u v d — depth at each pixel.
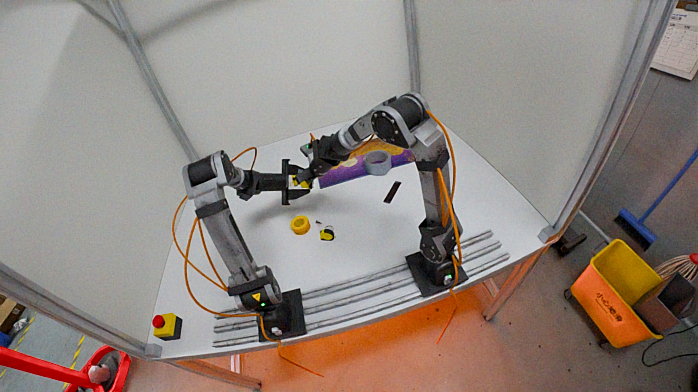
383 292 0.607
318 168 0.678
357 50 1.113
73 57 0.482
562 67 0.433
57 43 0.420
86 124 0.539
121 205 0.656
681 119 0.619
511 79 0.623
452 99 1.006
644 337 0.569
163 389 1.048
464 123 0.982
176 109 1.065
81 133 0.517
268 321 0.497
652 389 0.577
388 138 0.393
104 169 0.603
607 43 0.303
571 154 0.497
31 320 1.489
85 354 1.213
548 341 0.928
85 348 1.252
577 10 0.330
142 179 0.798
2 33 0.269
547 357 0.876
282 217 0.887
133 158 0.762
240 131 1.251
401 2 0.980
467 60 0.795
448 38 0.845
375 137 1.172
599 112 0.380
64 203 0.433
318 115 1.306
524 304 1.108
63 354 1.209
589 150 0.410
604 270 0.954
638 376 0.639
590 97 0.390
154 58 0.870
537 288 1.146
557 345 0.897
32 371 0.673
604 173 1.143
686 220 0.679
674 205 0.731
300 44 1.035
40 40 0.366
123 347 0.460
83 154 0.520
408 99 0.387
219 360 1.184
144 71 0.864
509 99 0.667
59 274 0.374
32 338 1.326
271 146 1.312
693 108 0.558
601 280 0.776
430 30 0.940
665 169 0.749
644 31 0.219
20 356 0.643
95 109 0.581
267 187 0.731
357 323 0.567
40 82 0.376
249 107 1.179
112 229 0.592
